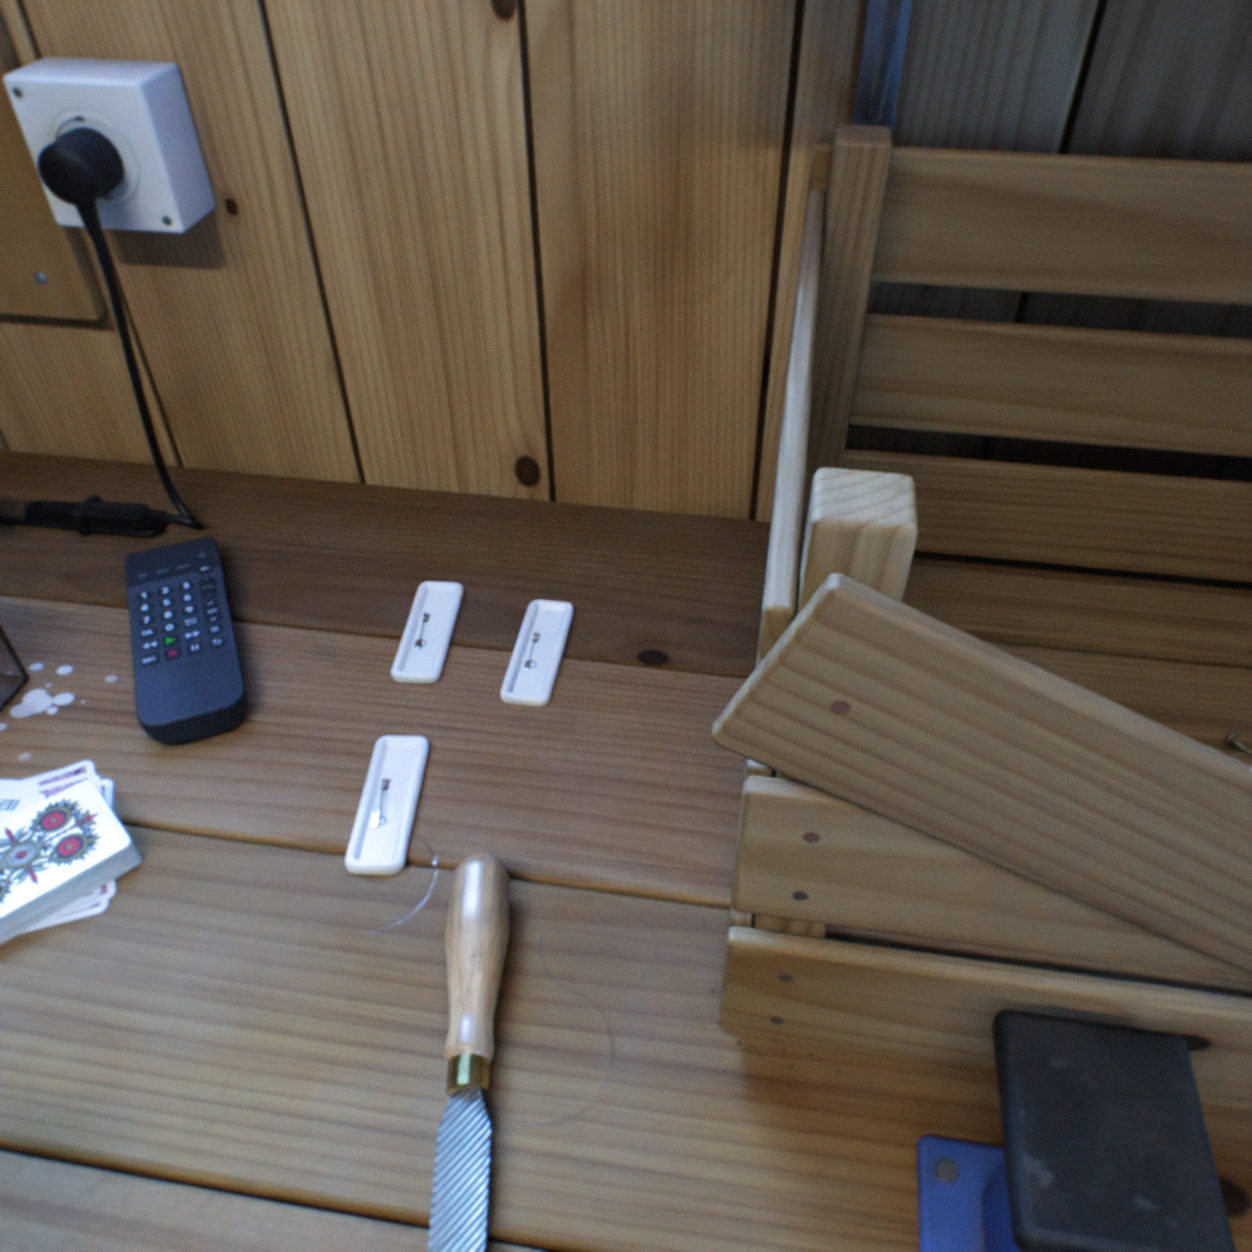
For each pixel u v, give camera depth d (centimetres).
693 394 69.2
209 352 73.2
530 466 75.2
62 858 50.9
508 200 62.5
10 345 75.5
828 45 54.3
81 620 66.5
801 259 47.7
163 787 56.4
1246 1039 38.1
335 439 76.4
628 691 61.7
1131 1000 37.8
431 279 66.7
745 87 56.3
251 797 55.8
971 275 55.9
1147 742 27.7
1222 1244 28.9
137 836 54.0
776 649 28.0
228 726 58.8
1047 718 27.7
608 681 62.3
